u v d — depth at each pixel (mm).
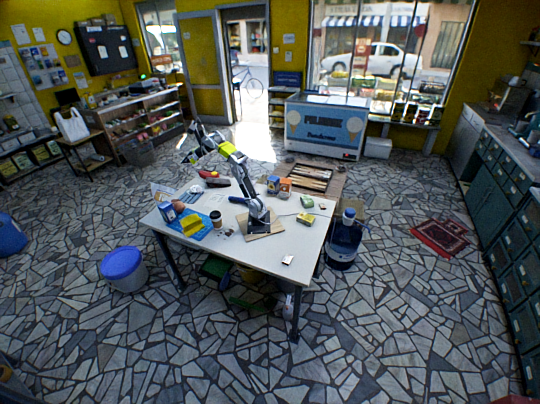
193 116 5014
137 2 4240
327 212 1333
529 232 1368
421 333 1423
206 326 1521
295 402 1163
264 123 4943
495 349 1287
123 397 1170
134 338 1448
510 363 1206
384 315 1541
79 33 3742
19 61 3166
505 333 1358
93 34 3937
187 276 1855
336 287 1740
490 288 1643
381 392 1176
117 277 1572
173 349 1397
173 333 1482
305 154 3645
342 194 2737
